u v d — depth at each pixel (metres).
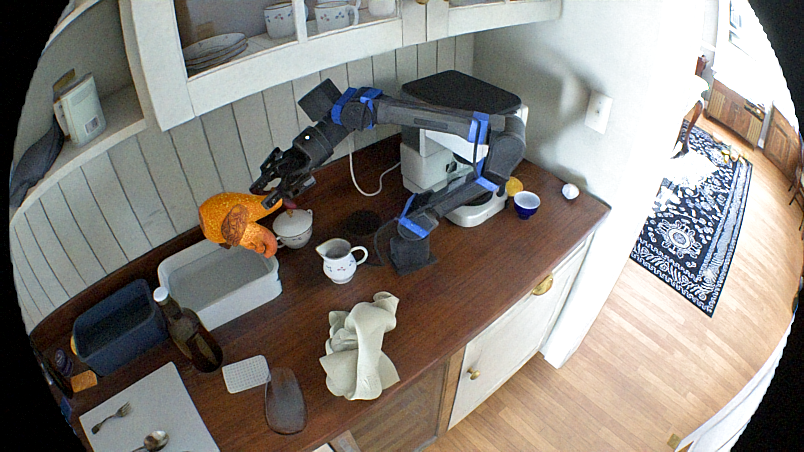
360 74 1.018
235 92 0.514
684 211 2.413
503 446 1.363
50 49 0.392
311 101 0.708
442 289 0.877
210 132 0.822
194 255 0.867
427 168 1.034
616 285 1.966
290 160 0.732
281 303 0.849
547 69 1.065
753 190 2.626
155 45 0.393
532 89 1.145
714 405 1.276
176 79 0.441
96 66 0.537
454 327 0.799
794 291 1.607
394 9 0.816
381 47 0.639
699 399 1.340
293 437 0.611
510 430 1.416
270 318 0.816
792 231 2.141
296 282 0.896
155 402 0.623
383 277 0.907
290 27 0.702
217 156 0.865
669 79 0.756
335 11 0.620
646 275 2.001
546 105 1.131
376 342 0.696
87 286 0.740
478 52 1.246
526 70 1.128
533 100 1.163
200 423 0.607
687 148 2.982
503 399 1.531
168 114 0.458
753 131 3.099
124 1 0.352
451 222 1.044
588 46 0.917
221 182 0.909
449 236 1.004
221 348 0.750
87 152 0.424
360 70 1.011
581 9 0.873
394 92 1.128
